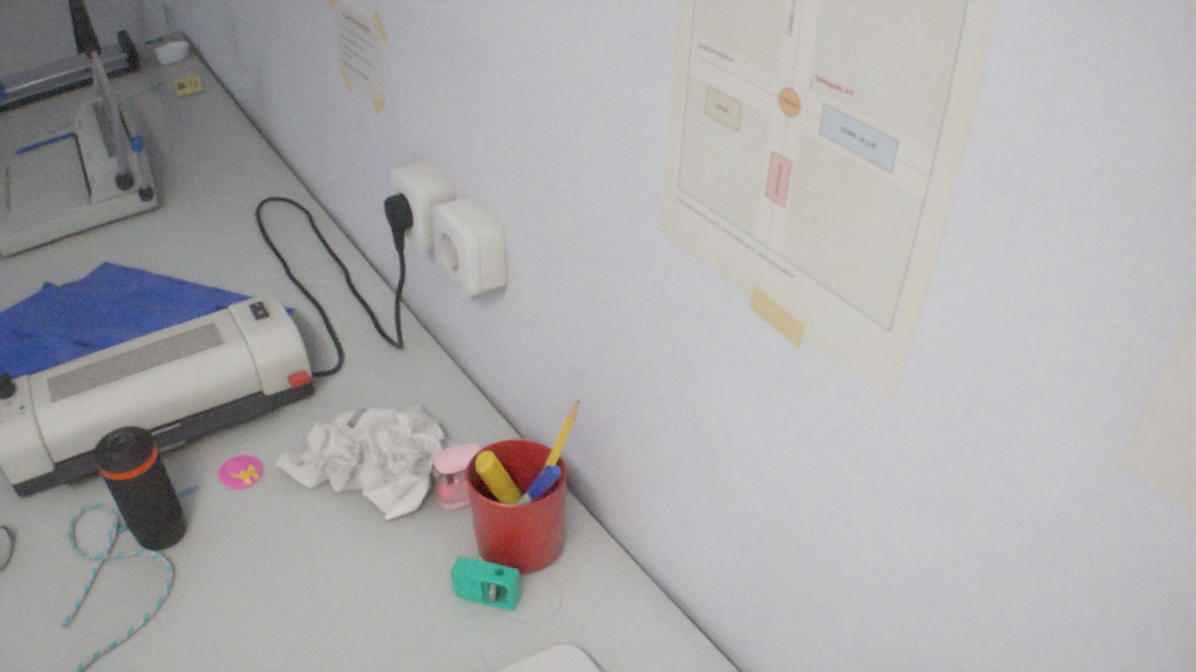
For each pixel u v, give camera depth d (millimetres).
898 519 509
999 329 403
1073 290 359
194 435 888
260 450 914
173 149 1519
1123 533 369
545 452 795
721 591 718
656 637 745
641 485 774
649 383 704
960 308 421
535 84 693
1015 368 402
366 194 1153
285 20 1240
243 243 1249
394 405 978
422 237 909
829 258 488
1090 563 391
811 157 472
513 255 833
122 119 1375
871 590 551
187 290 1144
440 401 986
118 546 794
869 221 453
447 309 1033
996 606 457
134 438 743
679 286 624
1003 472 428
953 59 370
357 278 1177
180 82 1790
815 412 544
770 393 577
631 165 621
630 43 571
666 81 555
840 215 469
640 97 584
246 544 810
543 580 793
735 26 483
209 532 819
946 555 482
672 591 794
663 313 653
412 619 753
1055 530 407
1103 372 358
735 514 662
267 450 914
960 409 441
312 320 1101
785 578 632
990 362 415
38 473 822
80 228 1267
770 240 525
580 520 853
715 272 583
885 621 548
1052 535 409
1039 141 349
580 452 857
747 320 572
